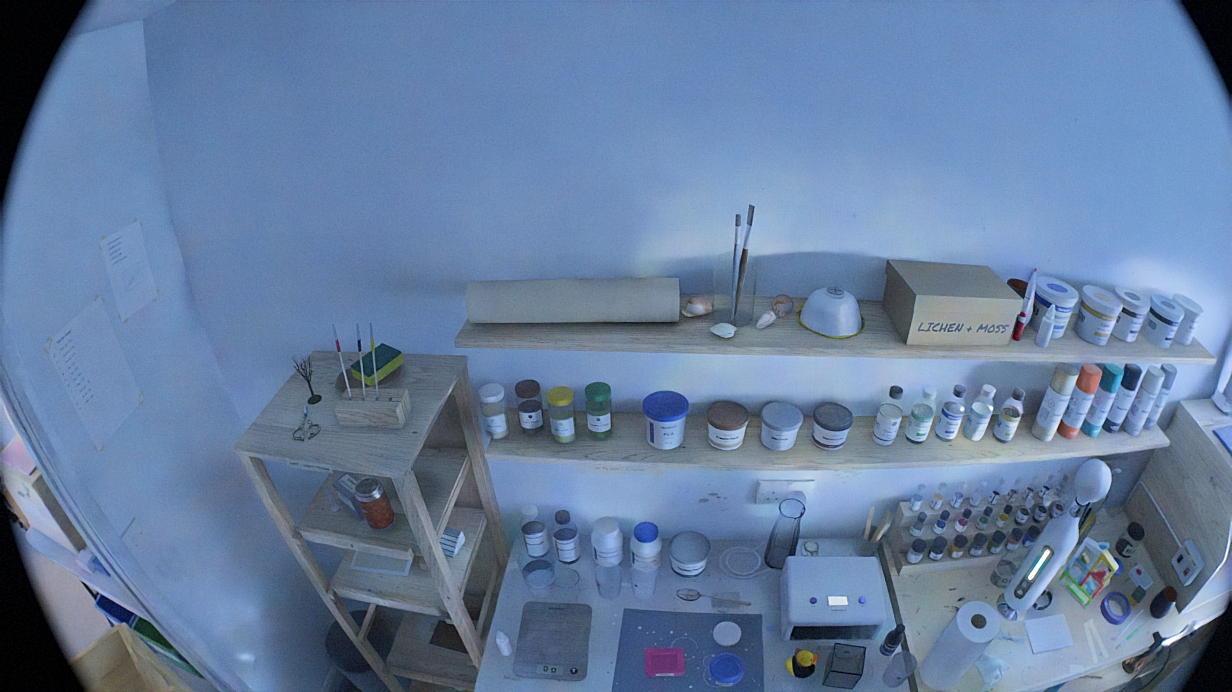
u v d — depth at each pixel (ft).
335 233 3.724
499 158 3.401
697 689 3.666
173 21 2.789
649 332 3.367
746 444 3.985
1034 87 2.786
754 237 3.560
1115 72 2.573
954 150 3.109
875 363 3.969
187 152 3.386
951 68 2.836
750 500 4.756
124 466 3.156
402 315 4.045
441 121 3.285
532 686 3.694
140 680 3.166
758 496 4.685
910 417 3.854
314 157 3.424
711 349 3.244
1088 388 3.489
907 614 4.050
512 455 3.923
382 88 3.171
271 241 3.780
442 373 3.904
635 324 3.450
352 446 3.221
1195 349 3.056
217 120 3.258
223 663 3.913
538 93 3.174
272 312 4.120
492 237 3.684
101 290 2.928
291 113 3.251
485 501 4.740
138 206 3.253
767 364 4.040
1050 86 2.756
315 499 3.938
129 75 2.799
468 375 4.165
